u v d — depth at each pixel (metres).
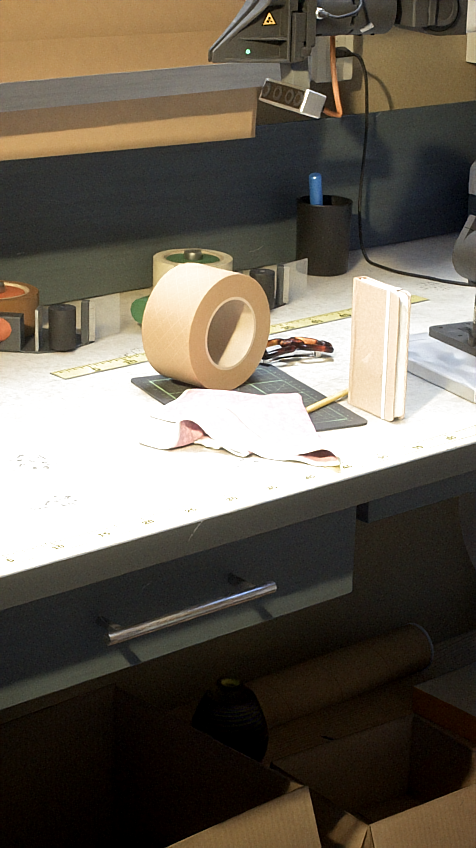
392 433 1.995
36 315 2.228
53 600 1.716
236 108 2.287
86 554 1.664
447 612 3.278
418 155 2.826
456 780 2.591
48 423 1.996
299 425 1.973
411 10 2.002
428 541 3.196
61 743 2.396
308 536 1.916
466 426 2.024
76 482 1.829
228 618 1.871
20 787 2.366
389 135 2.775
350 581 1.976
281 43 1.963
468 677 2.952
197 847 2.086
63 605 1.725
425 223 2.874
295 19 1.943
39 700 2.715
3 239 2.374
